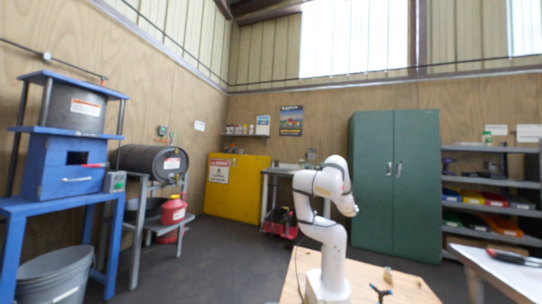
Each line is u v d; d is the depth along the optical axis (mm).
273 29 3180
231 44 3496
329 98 2522
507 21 2057
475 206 1618
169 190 1999
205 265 1416
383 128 1835
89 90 979
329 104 2515
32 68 1018
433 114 1694
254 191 2307
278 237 1973
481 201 1628
